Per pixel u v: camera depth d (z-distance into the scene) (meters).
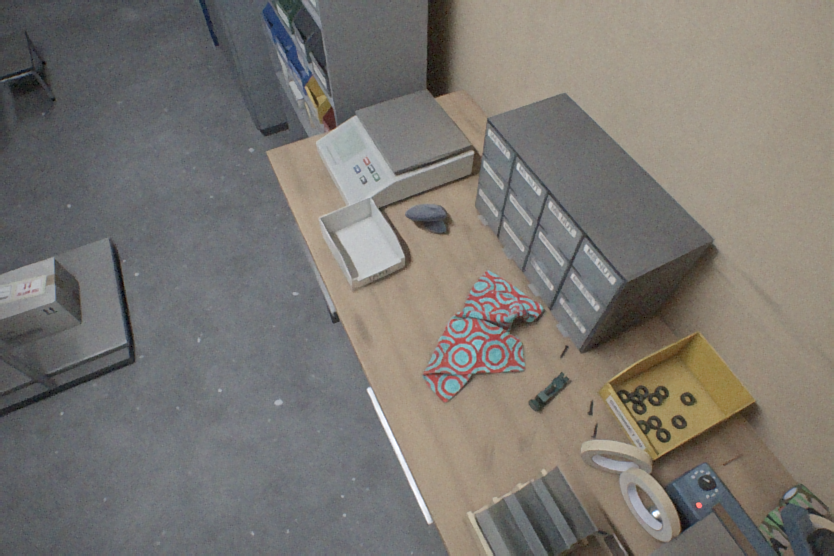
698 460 0.896
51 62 3.055
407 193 1.216
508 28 1.228
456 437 0.915
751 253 0.832
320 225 1.131
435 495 0.858
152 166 2.547
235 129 2.713
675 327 1.074
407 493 1.691
